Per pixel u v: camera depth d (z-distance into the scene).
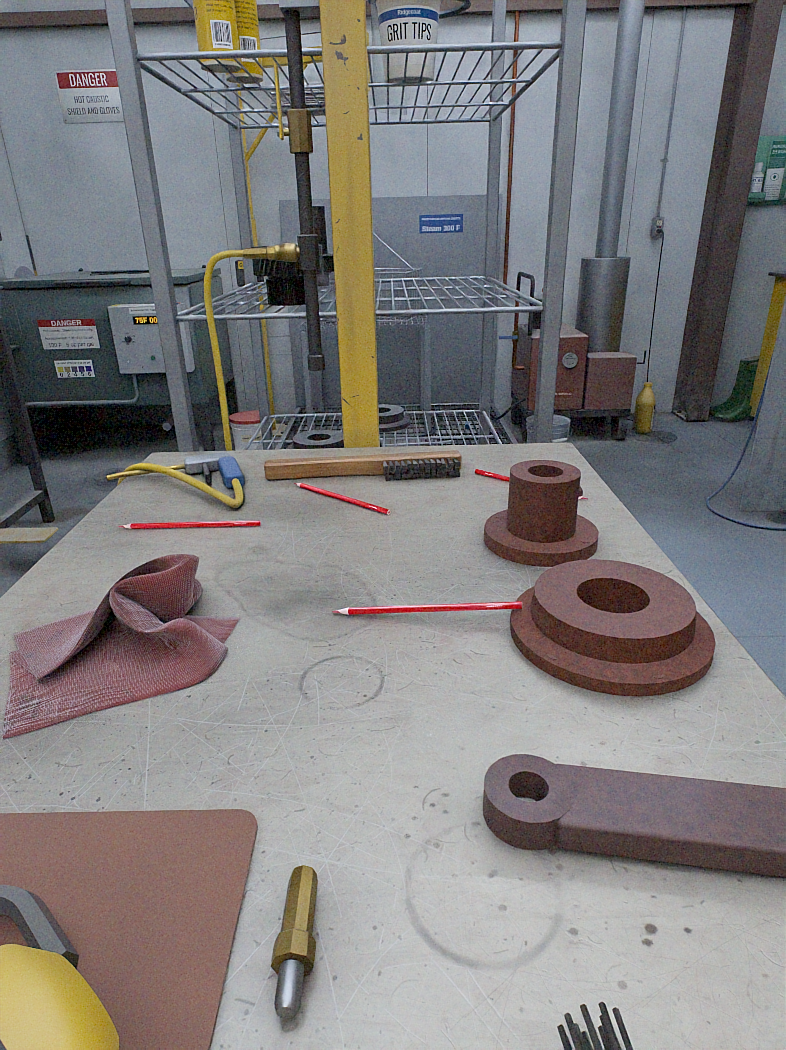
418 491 0.902
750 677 0.520
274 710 0.499
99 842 0.390
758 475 2.848
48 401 3.599
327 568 0.705
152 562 0.579
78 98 3.686
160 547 0.762
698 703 0.494
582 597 0.592
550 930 0.339
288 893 0.345
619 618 0.529
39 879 0.369
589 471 0.957
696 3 3.468
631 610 0.589
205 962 0.324
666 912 0.346
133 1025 0.299
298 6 0.868
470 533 0.776
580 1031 0.280
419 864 0.375
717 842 0.360
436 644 0.572
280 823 0.404
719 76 3.645
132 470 0.978
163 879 0.367
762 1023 0.297
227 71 1.101
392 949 0.332
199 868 0.372
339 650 0.568
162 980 0.317
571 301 4.141
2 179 3.754
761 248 4.012
